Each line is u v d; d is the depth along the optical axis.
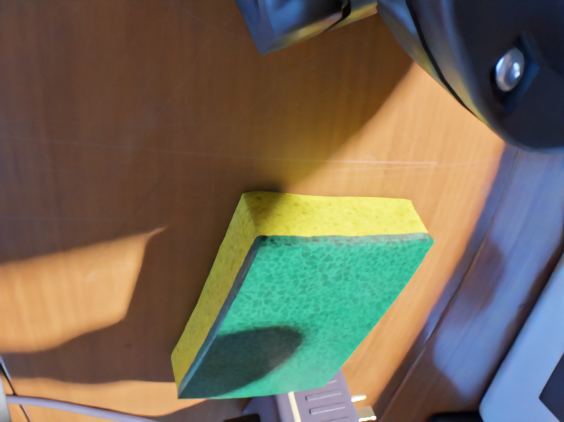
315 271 0.125
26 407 0.185
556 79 0.061
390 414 0.216
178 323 0.162
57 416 0.188
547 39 0.059
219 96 0.131
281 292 0.127
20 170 0.137
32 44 0.125
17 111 0.131
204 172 0.139
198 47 0.127
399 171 0.144
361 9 0.081
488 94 0.060
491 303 0.182
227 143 0.136
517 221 0.162
